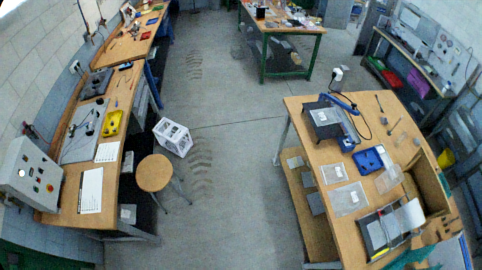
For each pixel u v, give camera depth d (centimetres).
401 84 269.1
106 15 188.5
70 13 114.3
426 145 115.9
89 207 86.4
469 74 133.3
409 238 71.7
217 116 243.6
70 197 87.9
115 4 209.2
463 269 37.2
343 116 129.6
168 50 314.1
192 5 484.1
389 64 312.1
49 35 91.8
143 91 179.4
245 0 281.6
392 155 110.9
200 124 236.0
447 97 163.3
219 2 462.9
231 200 183.1
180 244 155.6
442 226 75.9
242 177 197.5
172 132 229.3
